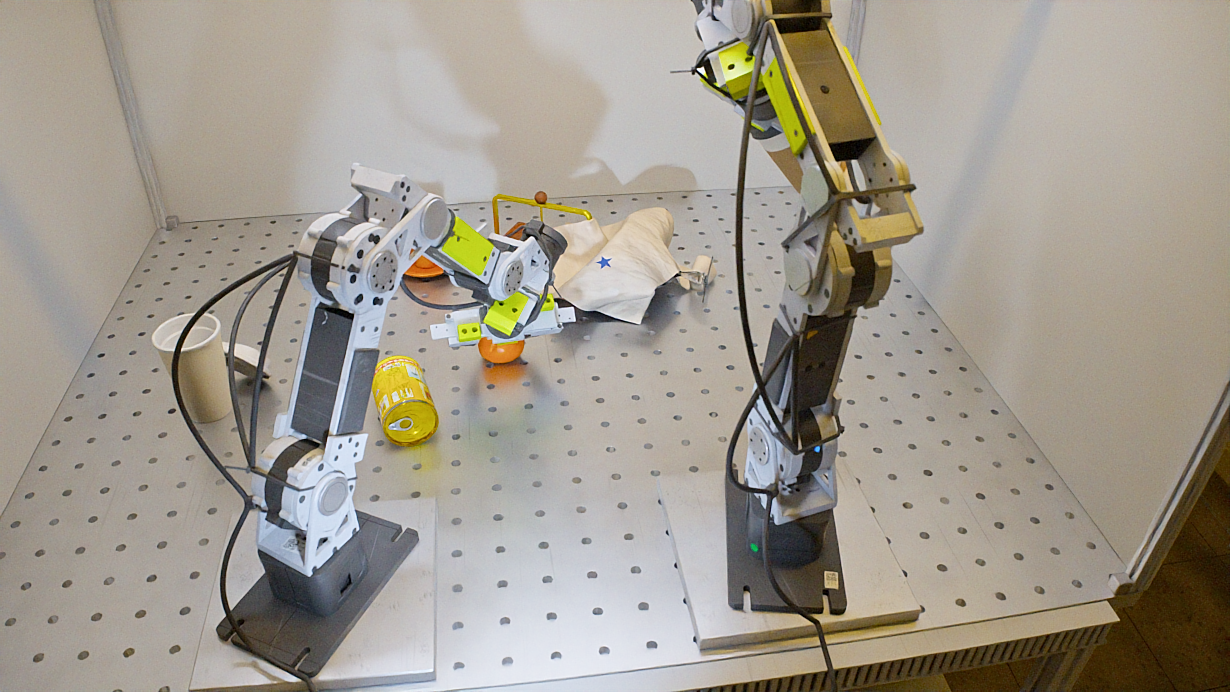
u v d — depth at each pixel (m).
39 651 0.890
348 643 0.899
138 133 1.547
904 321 1.433
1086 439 1.077
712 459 1.162
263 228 1.664
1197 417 0.882
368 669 0.874
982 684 1.724
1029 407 1.201
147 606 0.947
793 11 0.771
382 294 0.861
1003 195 1.224
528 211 1.728
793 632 0.929
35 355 1.168
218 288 1.488
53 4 1.258
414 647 0.898
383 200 0.906
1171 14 0.864
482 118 1.657
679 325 1.414
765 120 0.963
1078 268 1.069
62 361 1.246
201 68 1.520
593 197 1.781
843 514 1.059
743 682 0.894
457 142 1.677
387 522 1.025
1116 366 1.010
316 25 1.511
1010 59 1.172
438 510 1.080
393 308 1.443
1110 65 0.971
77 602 0.946
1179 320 0.900
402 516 1.047
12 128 1.133
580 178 1.759
